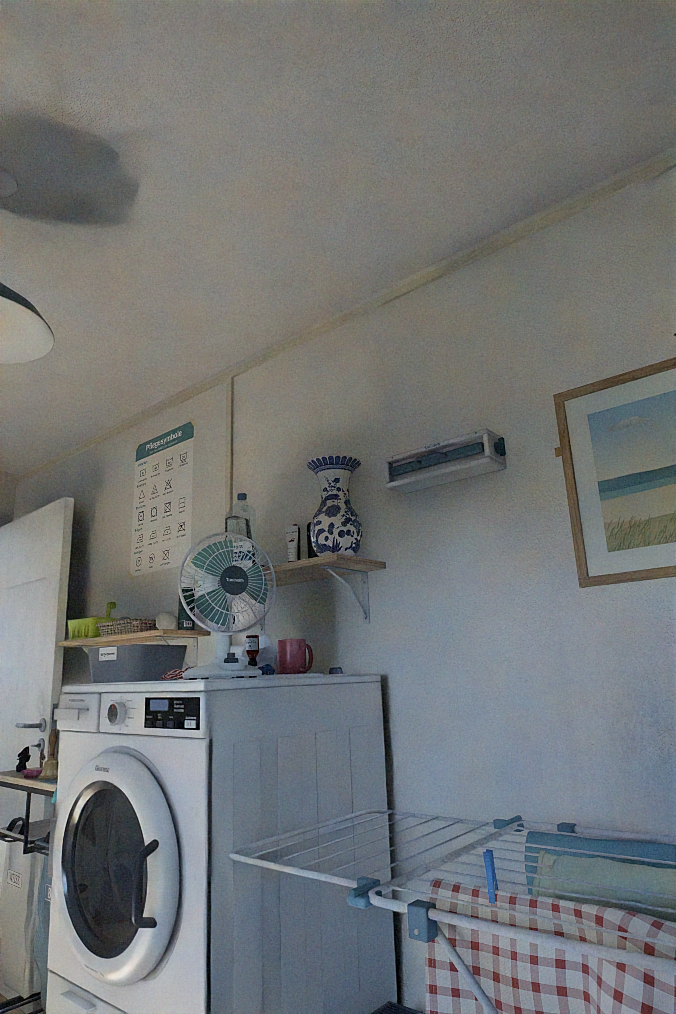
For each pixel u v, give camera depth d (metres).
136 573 2.648
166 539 2.552
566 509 1.508
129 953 1.208
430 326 1.872
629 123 1.422
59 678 2.594
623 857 1.037
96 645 2.596
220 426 2.453
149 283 1.944
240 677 1.486
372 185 1.586
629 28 1.201
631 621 1.369
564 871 0.968
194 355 2.390
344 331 2.103
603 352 1.515
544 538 1.531
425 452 1.703
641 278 1.486
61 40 1.183
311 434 2.118
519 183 1.596
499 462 1.599
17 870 2.160
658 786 1.278
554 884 0.971
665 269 1.452
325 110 1.365
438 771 1.602
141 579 2.622
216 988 1.146
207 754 1.235
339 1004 1.364
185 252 1.809
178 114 1.359
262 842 1.238
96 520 2.951
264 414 2.294
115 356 2.372
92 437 3.122
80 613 2.898
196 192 1.585
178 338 2.266
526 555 1.553
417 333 1.899
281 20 1.167
